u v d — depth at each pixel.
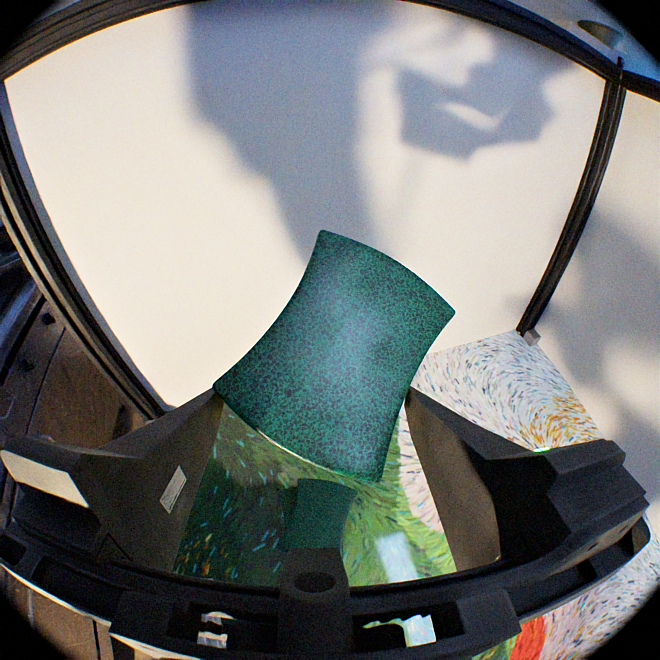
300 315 0.112
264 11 0.170
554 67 0.235
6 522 0.409
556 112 0.285
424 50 0.221
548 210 0.413
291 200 0.316
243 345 0.453
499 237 0.431
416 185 0.338
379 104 0.259
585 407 0.482
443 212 0.375
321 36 0.199
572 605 0.233
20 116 0.149
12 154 0.167
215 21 0.166
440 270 0.450
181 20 0.156
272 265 0.369
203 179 0.272
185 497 0.085
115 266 0.304
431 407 0.102
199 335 0.415
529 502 0.051
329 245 0.124
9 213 0.190
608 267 0.391
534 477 0.051
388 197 0.342
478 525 0.068
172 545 0.073
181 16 0.153
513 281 0.520
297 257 0.371
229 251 0.339
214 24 0.168
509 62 0.233
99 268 0.298
